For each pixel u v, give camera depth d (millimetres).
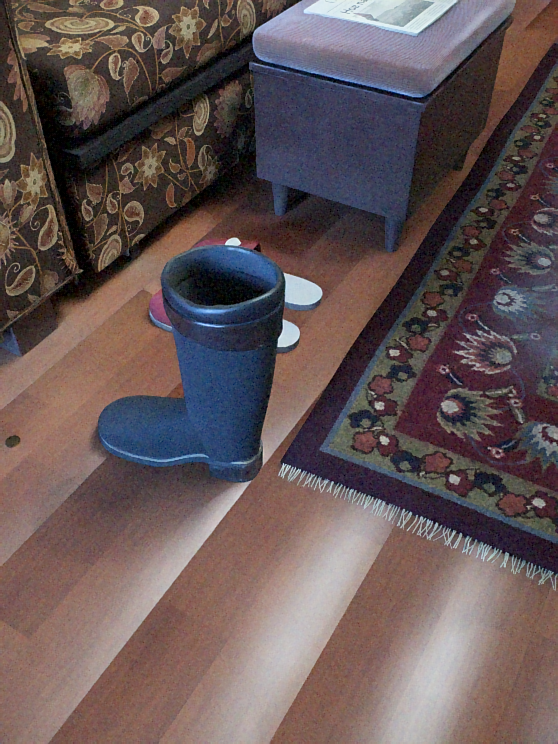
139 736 772
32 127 970
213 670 821
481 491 979
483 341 1189
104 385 1139
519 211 1457
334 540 938
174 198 1341
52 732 776
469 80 1303
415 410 1084
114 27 1072
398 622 859
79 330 1232
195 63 1208
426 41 1147
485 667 820
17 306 1072
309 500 982
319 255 1375
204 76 1251
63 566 916
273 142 1331
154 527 955
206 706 793
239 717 785
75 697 802
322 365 1165
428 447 1034
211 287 865
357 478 997
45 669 824
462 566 910
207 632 853
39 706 795
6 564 919
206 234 1428
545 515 951
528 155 1615
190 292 857
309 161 1315
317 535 944
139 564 917
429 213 1471
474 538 931
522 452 1026
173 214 1479
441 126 1258
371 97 1161
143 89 1120
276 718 784
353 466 1011
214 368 819
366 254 1375
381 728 775
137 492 995
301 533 946
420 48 1130
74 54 1010
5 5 865
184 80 1236
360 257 1369
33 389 1135
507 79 1915
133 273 1342
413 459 1019
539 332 1203
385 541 937
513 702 793
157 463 1019
